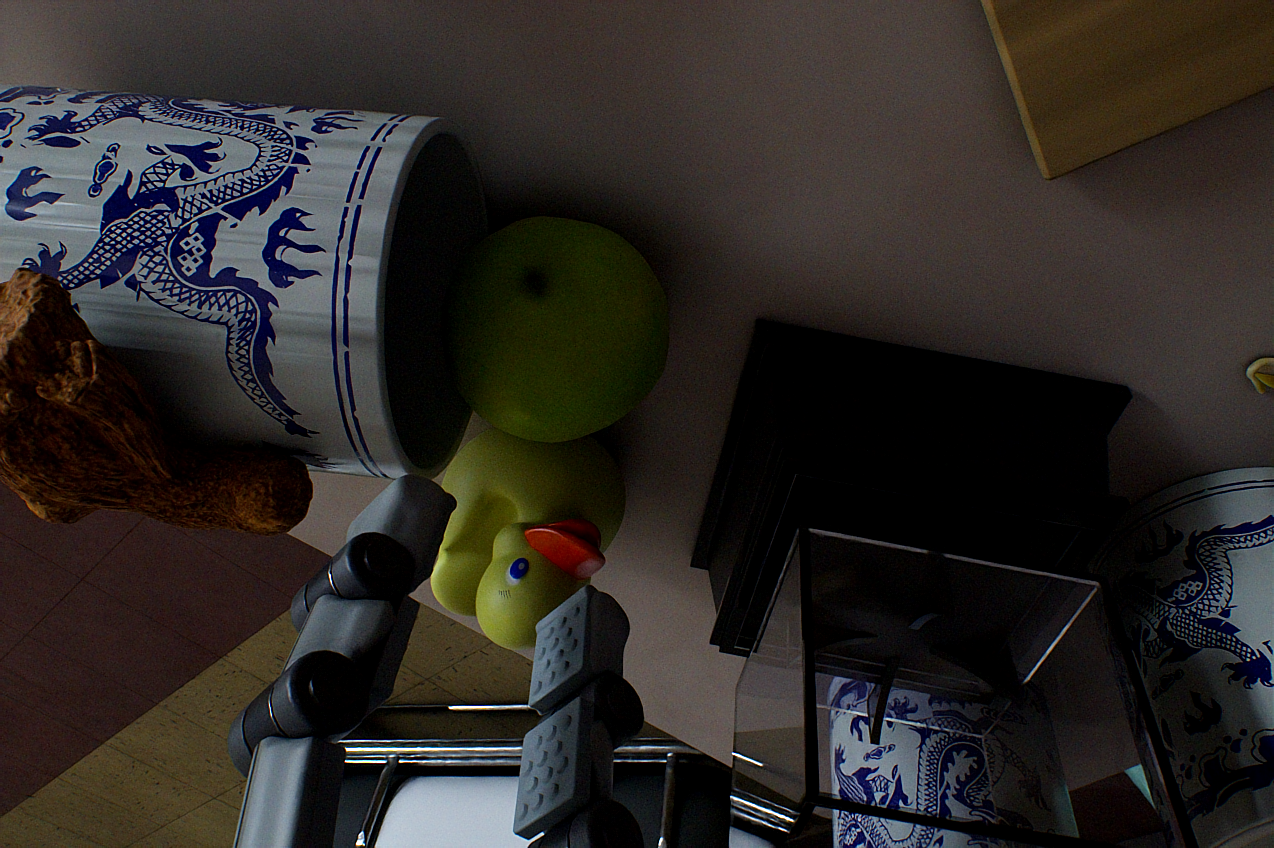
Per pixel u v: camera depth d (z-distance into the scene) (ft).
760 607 1.043
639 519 1.202
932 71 0.790
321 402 0.687
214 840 8.101
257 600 5.616
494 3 0.794
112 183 0.674
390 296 0.965
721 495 1.129
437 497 0.558
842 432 0.904
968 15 0.757
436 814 5.590
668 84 0.822
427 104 0.861
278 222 0.660
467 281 0.791
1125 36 0.717
